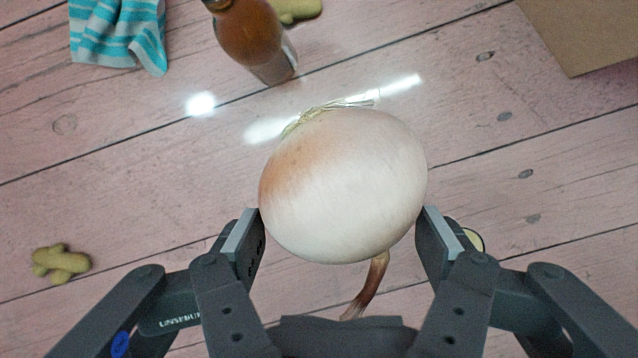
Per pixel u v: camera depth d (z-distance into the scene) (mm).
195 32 423
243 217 134
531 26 387
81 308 471
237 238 118
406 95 406
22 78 450
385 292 428
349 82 411
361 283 430
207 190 439
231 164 433
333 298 436
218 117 430
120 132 444
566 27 344
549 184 399
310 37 411
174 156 440
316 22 409
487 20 390
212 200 440
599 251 400
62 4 436
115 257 459
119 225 455
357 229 108
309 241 113
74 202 458
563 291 85
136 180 447
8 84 453
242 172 433
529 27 387
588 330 73
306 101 418
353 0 402
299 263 436
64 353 73
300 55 414
